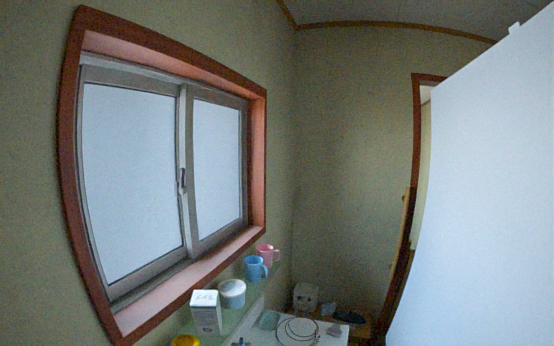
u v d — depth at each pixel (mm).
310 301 1327
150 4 298
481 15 538
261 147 870
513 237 187
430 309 440
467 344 219
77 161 306
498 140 243
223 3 515
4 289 110
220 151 737
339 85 1208
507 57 167
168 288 469
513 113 188
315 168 1355
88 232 331
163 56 361
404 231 1177
